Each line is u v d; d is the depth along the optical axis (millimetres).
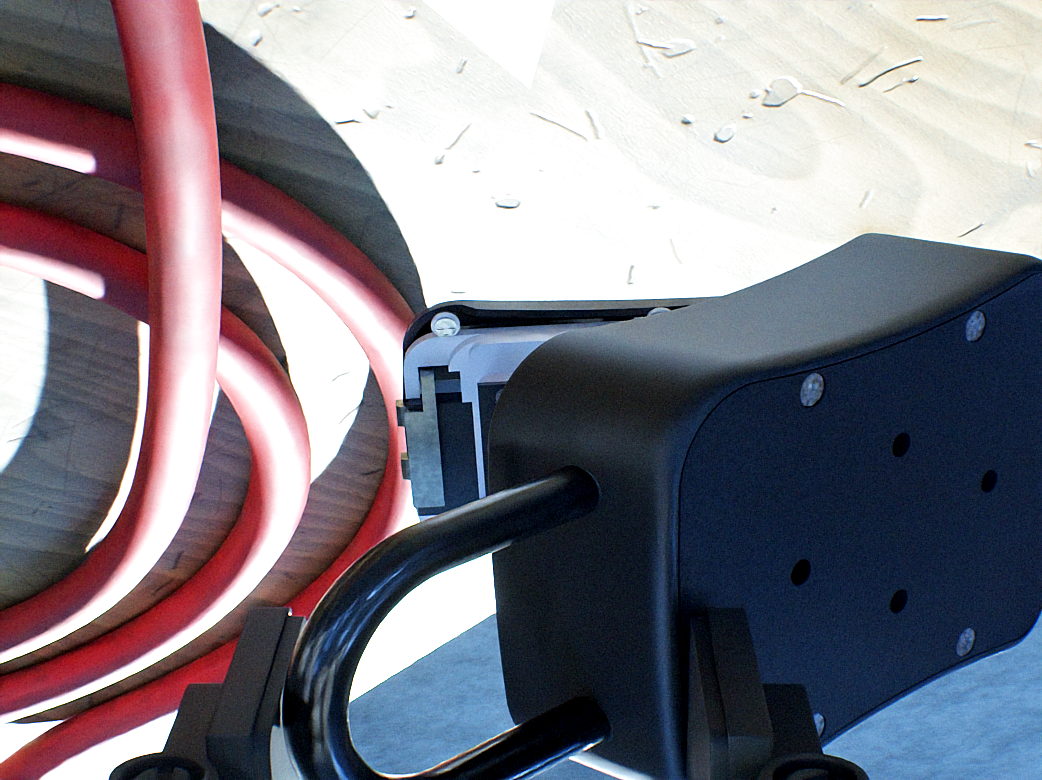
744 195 482
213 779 227
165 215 406
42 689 592
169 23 367
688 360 268
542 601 280
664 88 444
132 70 377
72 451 515
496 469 279
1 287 457
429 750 2607
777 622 283
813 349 277
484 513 254
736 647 254
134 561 530
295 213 440
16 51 398
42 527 542
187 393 457
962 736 2924
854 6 434
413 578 245
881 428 290
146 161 396
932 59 454
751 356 271
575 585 274
